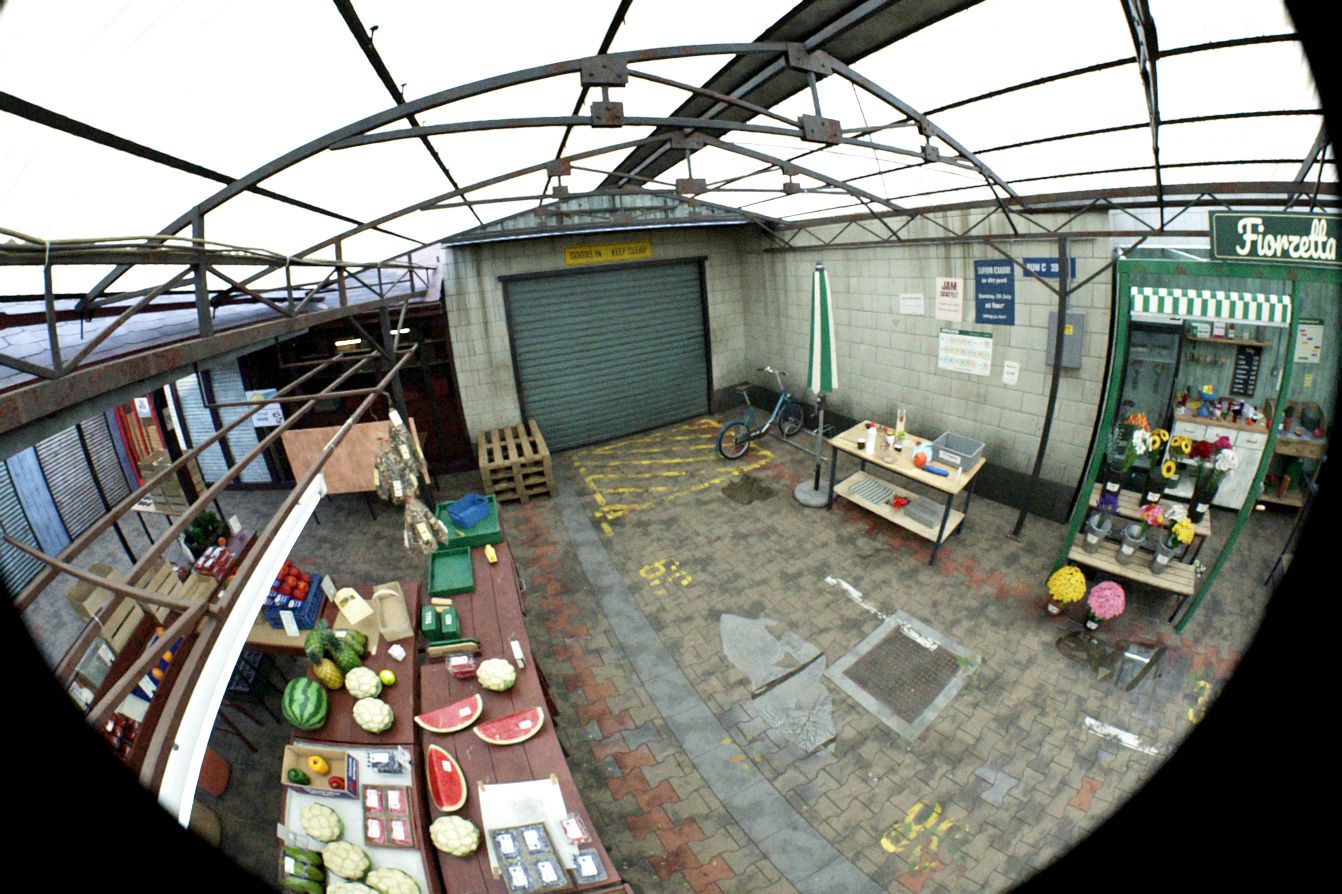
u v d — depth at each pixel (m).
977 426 2.814
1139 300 1.035
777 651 1.799
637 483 4.319
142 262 0.453
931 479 2.251
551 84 1.271
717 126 1.238
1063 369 2.010
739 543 3.048
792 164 2.830
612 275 5.509
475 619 1.520
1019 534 1.962
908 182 2.743
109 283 0.517
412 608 1.431
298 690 0.586
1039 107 1.150
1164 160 0.801
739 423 4.668
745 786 0.857
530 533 3.404
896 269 3.669
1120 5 0.373
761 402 6.120
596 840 0.384
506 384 4.904
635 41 1.126
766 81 1.666
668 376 5.908
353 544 2.854
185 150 0.504
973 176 2.209
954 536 2.333
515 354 4.899
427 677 1.046
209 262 0.762
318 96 0.706
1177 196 1.315
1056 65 0.840
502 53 0.936
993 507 2.451
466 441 4.691
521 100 1.316
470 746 0.732
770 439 5.031
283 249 1.671
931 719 0.888
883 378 3.932
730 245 6.201
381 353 2.477
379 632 1.203
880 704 1.147
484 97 1.188
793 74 1.652
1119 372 1.158
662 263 5.663
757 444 4.947
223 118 0.521
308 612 1.121
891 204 3.250
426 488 2.763
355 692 0.753
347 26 0.514
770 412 5.914
